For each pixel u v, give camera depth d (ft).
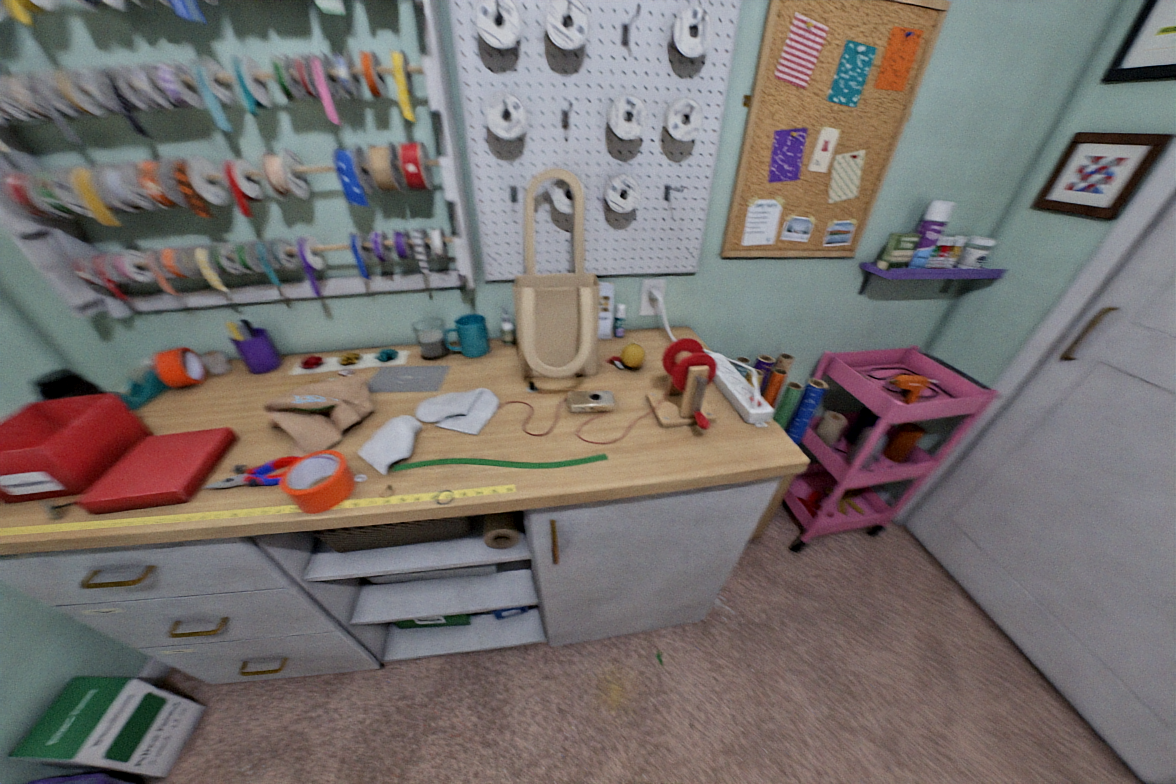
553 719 3.284
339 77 1.941
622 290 3.379
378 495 1.920
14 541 1.592
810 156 2.850
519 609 3.723
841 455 4.362
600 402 2.511
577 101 2.413
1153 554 2.608
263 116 2.208
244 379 2.872
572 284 2.755
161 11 1.822
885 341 4.261
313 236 2.551
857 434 4.428
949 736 3.042
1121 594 2.800
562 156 2.608
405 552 2.605
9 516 1.708
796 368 4.298
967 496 4.102
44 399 2.011
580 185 2.456
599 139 2.617
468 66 2.206
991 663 3.511
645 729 3.216
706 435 2.333
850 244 3.382
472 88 2.280
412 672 3.582
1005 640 3.685
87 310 2.428
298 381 2.846
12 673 2.310
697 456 2.178
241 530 1.769
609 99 2.431
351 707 3.303
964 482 4.120
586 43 2.222
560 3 1.953
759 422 2.420
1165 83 2.283
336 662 3.130
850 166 2.933
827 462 4.170
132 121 1.861
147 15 1.819
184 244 2.559
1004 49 2.541
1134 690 2.699
